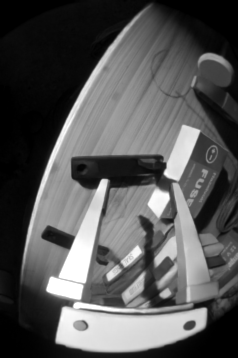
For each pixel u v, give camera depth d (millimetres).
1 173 996
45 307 291
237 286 323
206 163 173
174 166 178
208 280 67
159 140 175
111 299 247
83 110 139
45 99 899
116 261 251
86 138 151
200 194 194
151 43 123
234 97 182
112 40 407
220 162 183
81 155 157
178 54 134
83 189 173
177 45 129
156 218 229
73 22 677
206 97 164
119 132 158
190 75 150
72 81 901
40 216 171
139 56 128
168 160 190
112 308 62
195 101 167
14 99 823
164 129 171
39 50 721
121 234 222
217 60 109
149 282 190
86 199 180
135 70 134
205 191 196
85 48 812
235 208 330
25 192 1121
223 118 192
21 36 609
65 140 146
